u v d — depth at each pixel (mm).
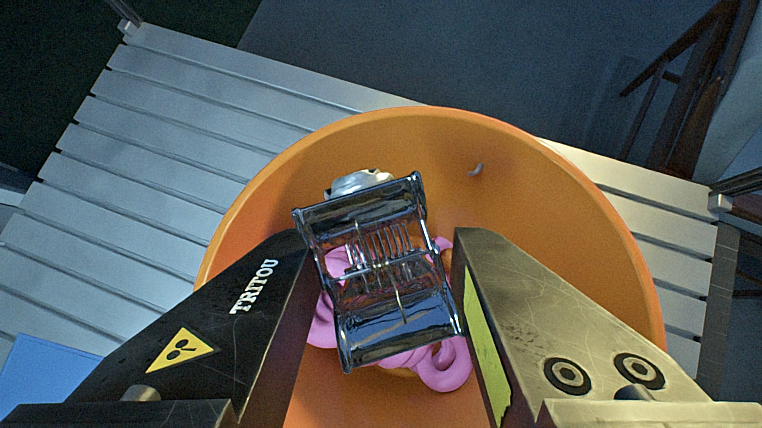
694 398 59
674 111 959
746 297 1178
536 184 221
